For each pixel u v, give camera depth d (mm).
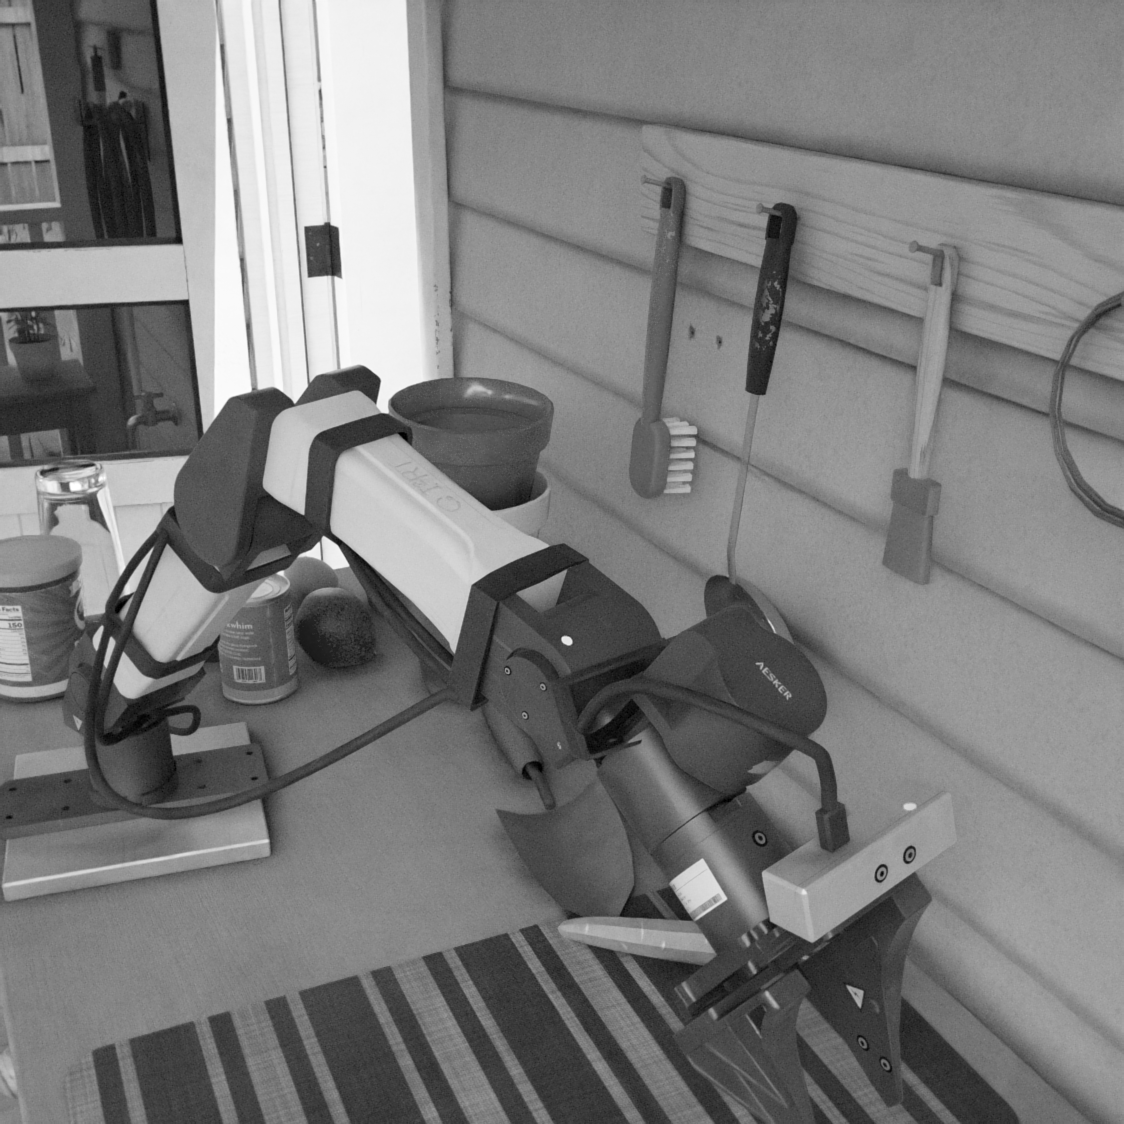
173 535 846
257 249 2370
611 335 1206
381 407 2527
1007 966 884
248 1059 838
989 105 759
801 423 972
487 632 679
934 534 859
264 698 1245
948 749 900
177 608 904
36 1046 851
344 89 2294
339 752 713
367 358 2479
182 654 946
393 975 908
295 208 2363
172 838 1028
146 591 853
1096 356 693
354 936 947
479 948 934
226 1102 807
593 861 1015
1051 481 772
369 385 797
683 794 645
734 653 613
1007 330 745
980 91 764
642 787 652
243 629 1217
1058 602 773
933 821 580
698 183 994
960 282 771
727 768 617
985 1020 905
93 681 893
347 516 750
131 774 1041
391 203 2407
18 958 927
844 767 998
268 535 810
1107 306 666
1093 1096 827
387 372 2511
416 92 1444
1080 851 806
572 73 1181
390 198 2403
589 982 902
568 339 1278
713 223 986
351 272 2408
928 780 919
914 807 579
